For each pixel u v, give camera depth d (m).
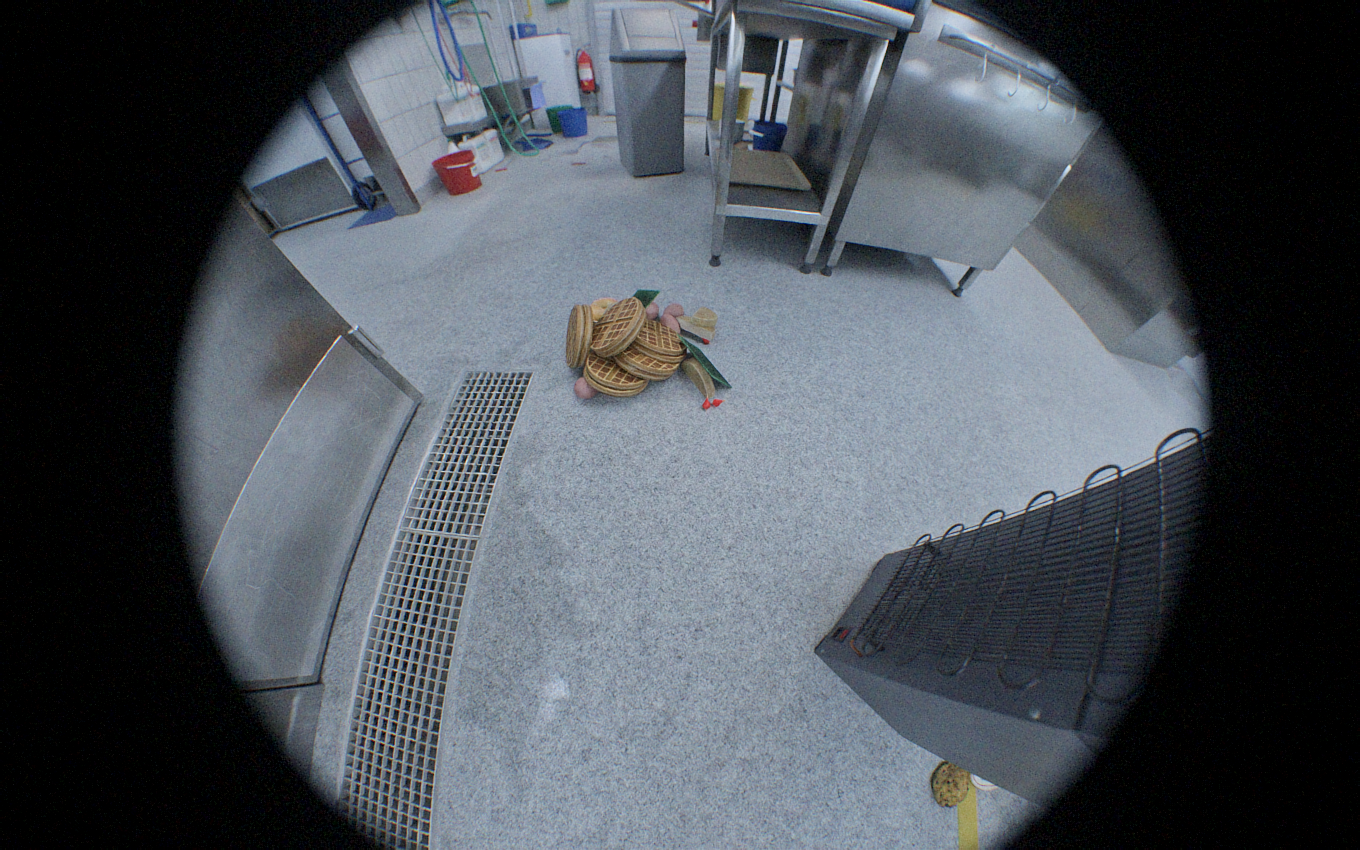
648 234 1.259
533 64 2.012
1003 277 1.339
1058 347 1.065
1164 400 0.977
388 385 0.641
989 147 0.650
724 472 0.707
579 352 0.751
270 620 0.340
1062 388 0.928
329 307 0.468
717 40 1.331
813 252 1.066
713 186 1.027
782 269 1.153
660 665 0.509
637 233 1.262
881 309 1.061
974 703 0.189
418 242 1.271
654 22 1.049
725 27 0.838
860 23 0.450
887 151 0.727
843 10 0.406
